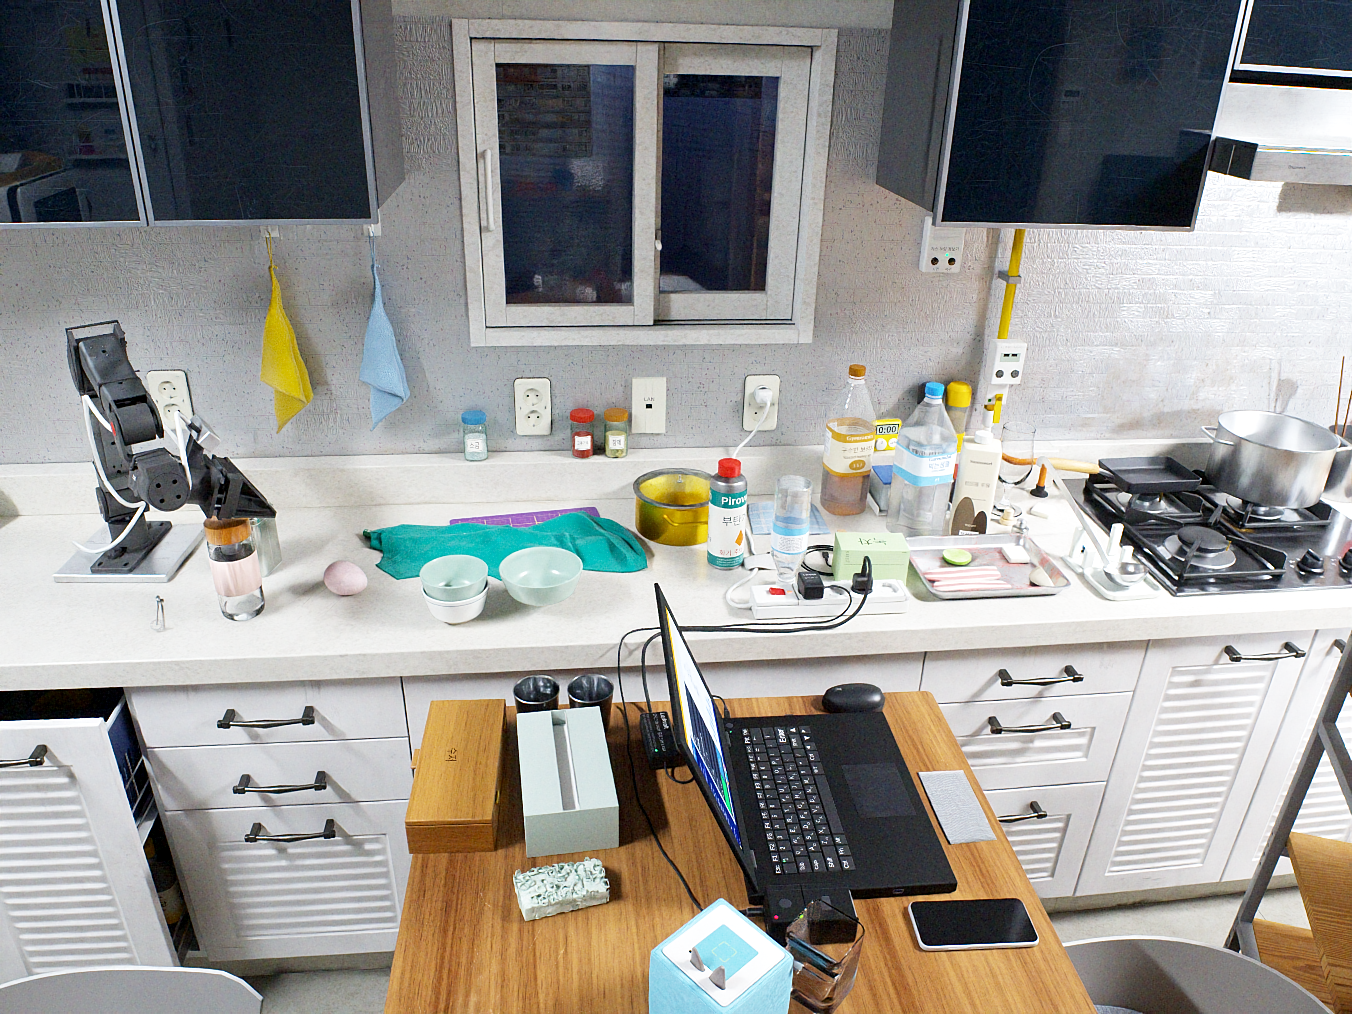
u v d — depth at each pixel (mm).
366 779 1711
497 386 2021
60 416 1937
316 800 1719
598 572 1821
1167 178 1643
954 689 1778
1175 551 1930
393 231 1860
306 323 1916
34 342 1866
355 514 2003
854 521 2036
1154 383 2198
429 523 1977
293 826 1739
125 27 1363
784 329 2038
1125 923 2143
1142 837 2022
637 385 2043
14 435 1942
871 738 1525
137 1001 1316
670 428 2108
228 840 1737
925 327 2074
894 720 1598
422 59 1733
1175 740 1907
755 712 1608
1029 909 1254
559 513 2027
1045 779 1908
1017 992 1142
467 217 1861
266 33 1390
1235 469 2038
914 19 1684
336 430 2021
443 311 1939
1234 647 1817
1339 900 1602
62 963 1684
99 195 1458
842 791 1417
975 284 2044
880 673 1741
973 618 1713
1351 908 1587
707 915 1087
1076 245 2032
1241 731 1924
